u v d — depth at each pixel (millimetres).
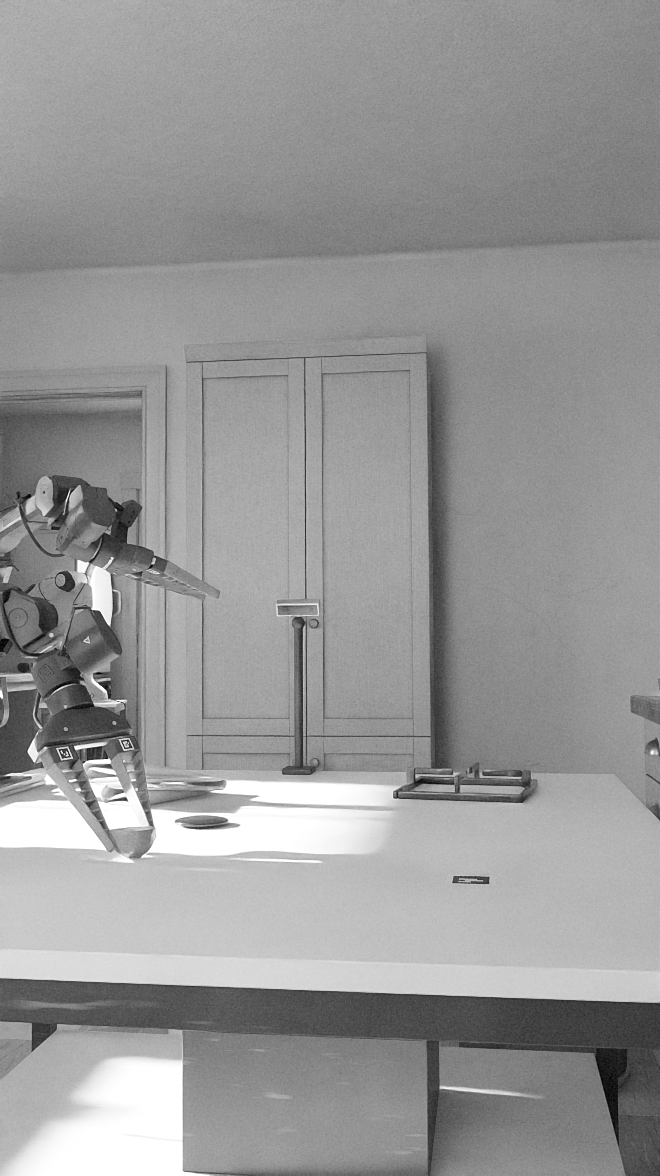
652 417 4090
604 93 3011
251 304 4308
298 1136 1688
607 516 4092
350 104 3066
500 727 4103
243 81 2937
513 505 4138
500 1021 909
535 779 2036
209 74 2899
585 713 4066
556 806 1790
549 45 2767
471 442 4171
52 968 954
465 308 4200
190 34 2708
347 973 919
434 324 4212
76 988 961
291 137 3264
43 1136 1836
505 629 4119
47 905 1125
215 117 3137
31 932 1018
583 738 4062
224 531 3924
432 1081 1794
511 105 3076
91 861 1354
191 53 2795
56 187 3608
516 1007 908
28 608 1445
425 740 3788
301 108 3087
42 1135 1840
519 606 4116
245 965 931
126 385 4343
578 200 3741
